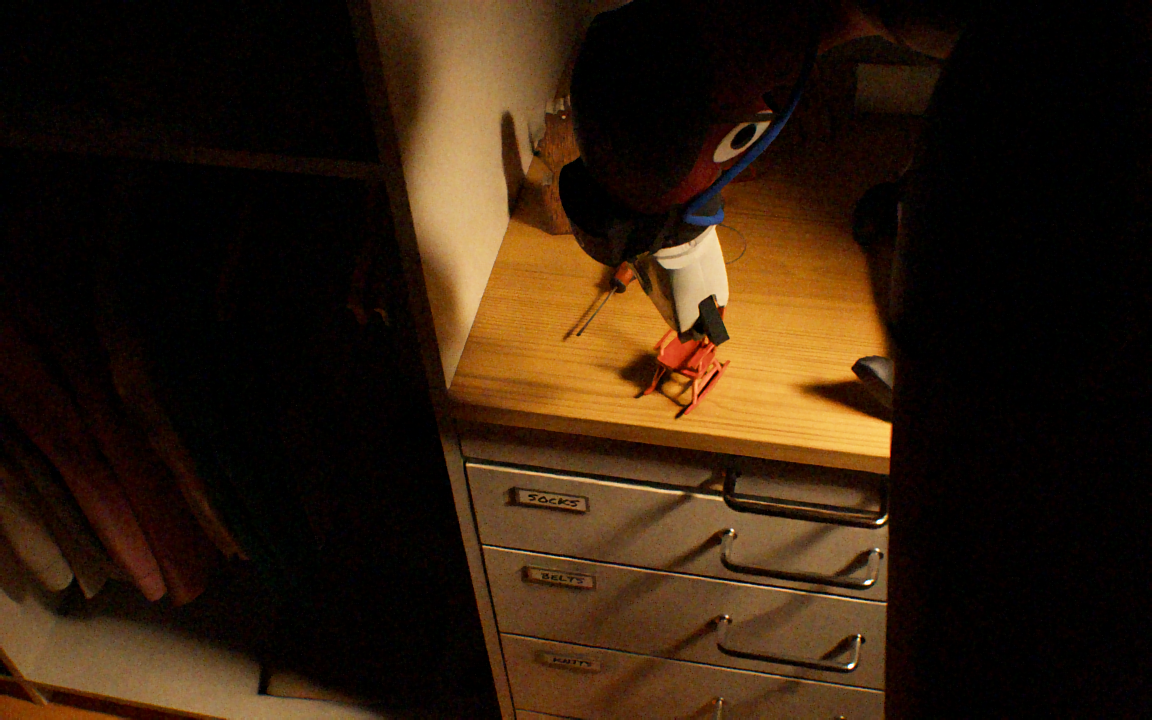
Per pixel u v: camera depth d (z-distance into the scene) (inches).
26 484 65.82
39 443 58.80
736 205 52.77
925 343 16.22
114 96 42.74
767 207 52.59
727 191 53.35
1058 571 16.14
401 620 77.32
